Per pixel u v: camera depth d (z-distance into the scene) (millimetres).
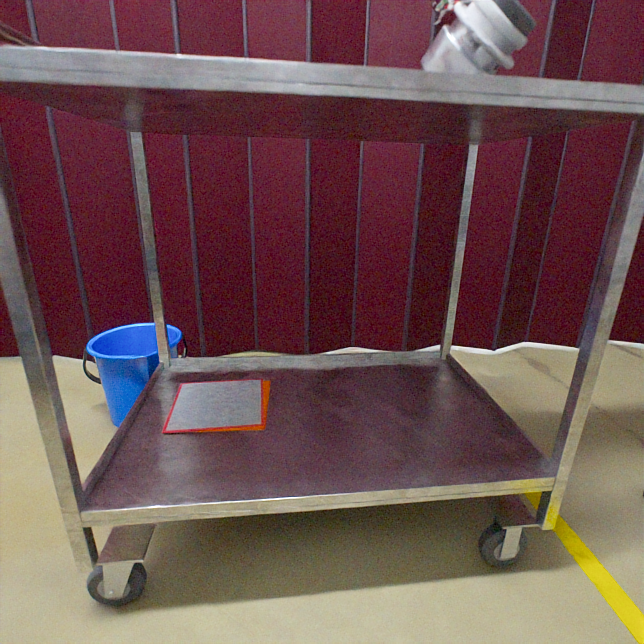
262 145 1470
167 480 691
